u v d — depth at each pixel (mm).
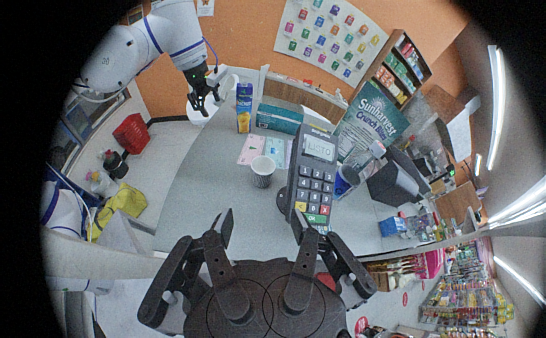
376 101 235
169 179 962
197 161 260
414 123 1549
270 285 55
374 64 753
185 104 1043
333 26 461
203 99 216
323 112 1305
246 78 817
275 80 918
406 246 492
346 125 339
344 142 395
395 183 373
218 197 255
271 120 366
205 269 307
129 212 556
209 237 69
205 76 165
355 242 359
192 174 245
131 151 697
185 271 61
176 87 757
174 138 1113
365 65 825
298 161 179
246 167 310
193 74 139
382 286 959
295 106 390
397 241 466
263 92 1025
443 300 1440
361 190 470
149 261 99
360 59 771
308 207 195
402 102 1048
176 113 1096
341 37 572
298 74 1047
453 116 797
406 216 603
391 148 659
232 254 229
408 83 769
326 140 187
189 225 210
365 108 267
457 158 1491
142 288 205
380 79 867
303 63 914
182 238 60
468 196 863
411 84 762
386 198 480
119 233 200
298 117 366
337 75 1022
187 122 1274
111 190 474
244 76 792
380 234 426
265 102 366
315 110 1283
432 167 3118
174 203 207
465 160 2151
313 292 55
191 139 1219
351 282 65
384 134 303
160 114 961
